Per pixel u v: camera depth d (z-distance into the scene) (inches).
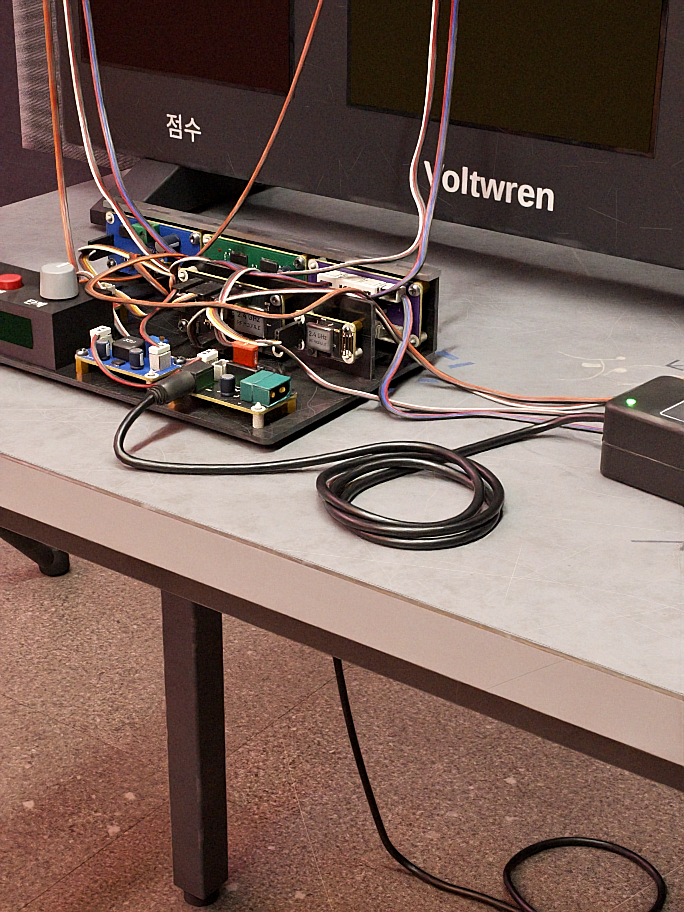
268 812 52.87
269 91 34.25
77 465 24.98
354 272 28.83
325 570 22.05
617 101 29.60
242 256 30.19
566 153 30.62
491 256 34.80
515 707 22.94
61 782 54.23
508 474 24.84
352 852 51.06
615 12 29.04
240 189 38.51
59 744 56.22
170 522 23.53
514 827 52.28
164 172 36.45
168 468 24.66
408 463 24.58
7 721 57.47
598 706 20.04
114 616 64.19
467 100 31.46
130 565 26.84
